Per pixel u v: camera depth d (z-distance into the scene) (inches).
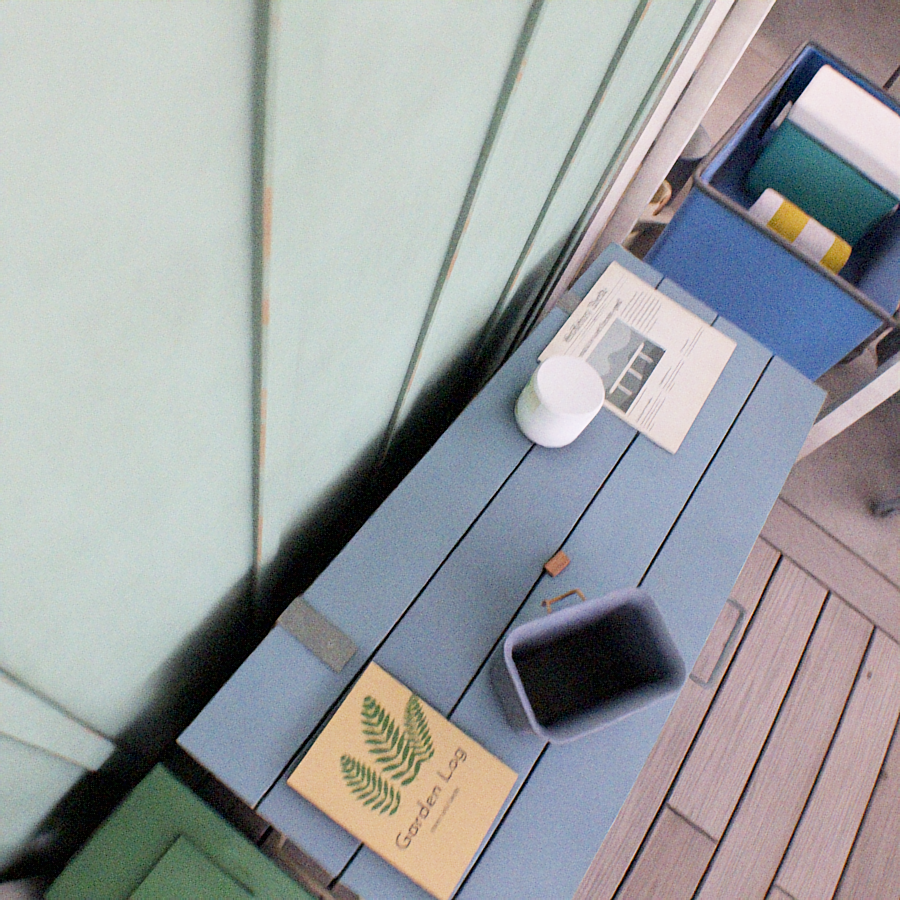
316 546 51.14
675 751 59.64
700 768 59.46
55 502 17.12
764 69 112.14
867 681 66.47
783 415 50.18
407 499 41.01
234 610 41.85
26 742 24.42
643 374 48.89
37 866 40.30
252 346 20.78
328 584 37.81
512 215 37.08
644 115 47.93
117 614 25.71
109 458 18.00
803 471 76.12
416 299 31.97
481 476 42.75
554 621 34.08
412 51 17.63
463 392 60.26
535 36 22.47
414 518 40.57
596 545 42.35
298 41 12.90
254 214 16.25
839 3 132.67
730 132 64.44
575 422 41.83
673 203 91.24
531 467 43.80
